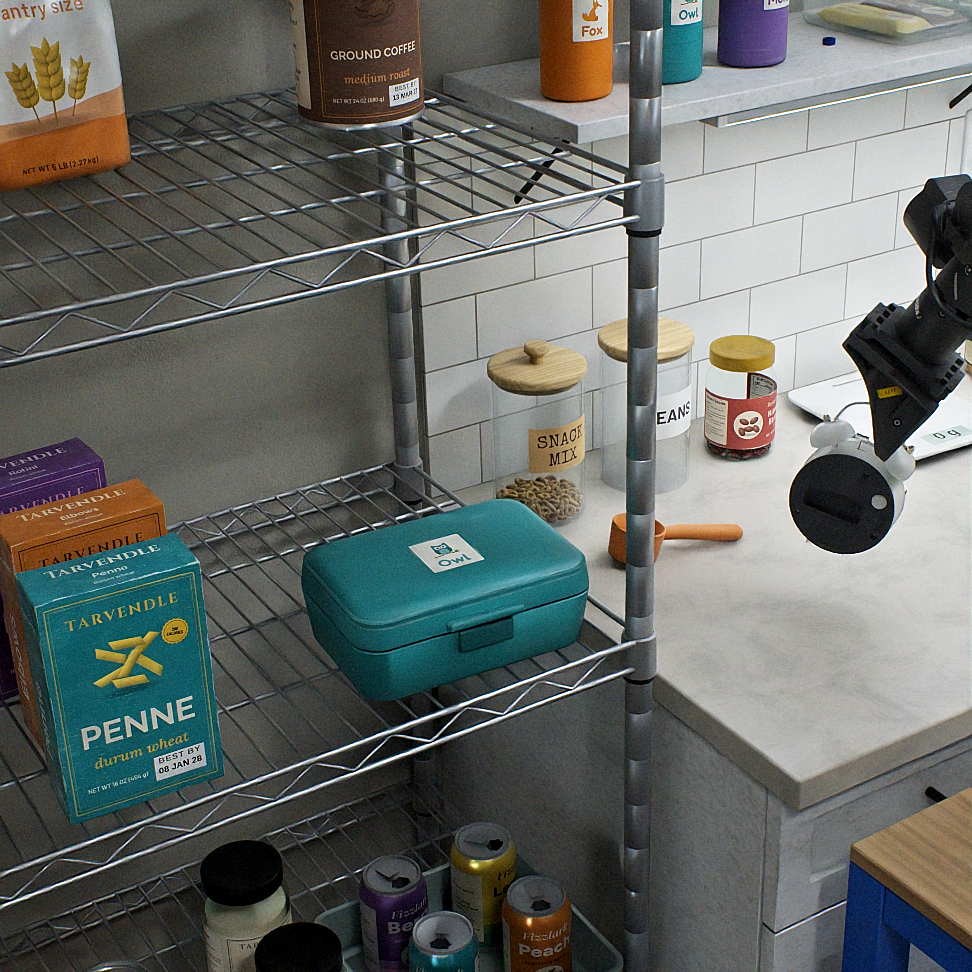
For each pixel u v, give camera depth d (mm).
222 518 1785
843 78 1681
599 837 1769
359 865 2068
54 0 1300
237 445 1762
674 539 1805
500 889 1705
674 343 1834
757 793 1494
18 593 1250
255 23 1603
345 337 1781
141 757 1299
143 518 1339
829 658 1593
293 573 1858
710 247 1981
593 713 1712
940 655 1592
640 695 1527
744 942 1577
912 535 1797
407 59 1464
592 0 1565
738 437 1944
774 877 1508
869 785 1523
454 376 1860
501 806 1956
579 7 1565
